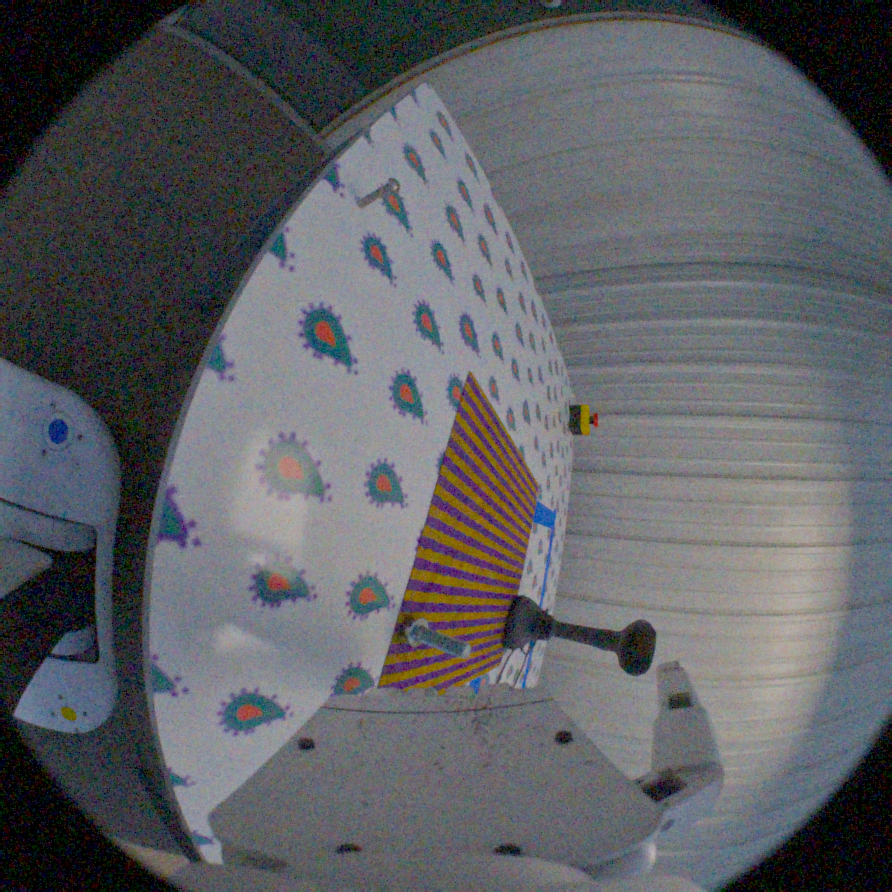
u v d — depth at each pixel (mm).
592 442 1079
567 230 1098
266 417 118
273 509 122
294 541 131
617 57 331
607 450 1042
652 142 589
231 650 97
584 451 1086
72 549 189
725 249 862
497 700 83
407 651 204
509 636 387
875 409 437
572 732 56
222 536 101
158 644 70
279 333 120
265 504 118
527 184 926
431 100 200
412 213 195
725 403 846
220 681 89
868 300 429
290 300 123
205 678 83
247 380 109
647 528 894
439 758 51
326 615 145
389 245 177
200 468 94
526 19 283
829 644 380
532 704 77
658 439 952
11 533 103
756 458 744
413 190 193
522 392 423
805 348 678
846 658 297
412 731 64
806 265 657
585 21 231
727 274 917
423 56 461
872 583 324
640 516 918
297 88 535
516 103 600
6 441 105
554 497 650
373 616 176
